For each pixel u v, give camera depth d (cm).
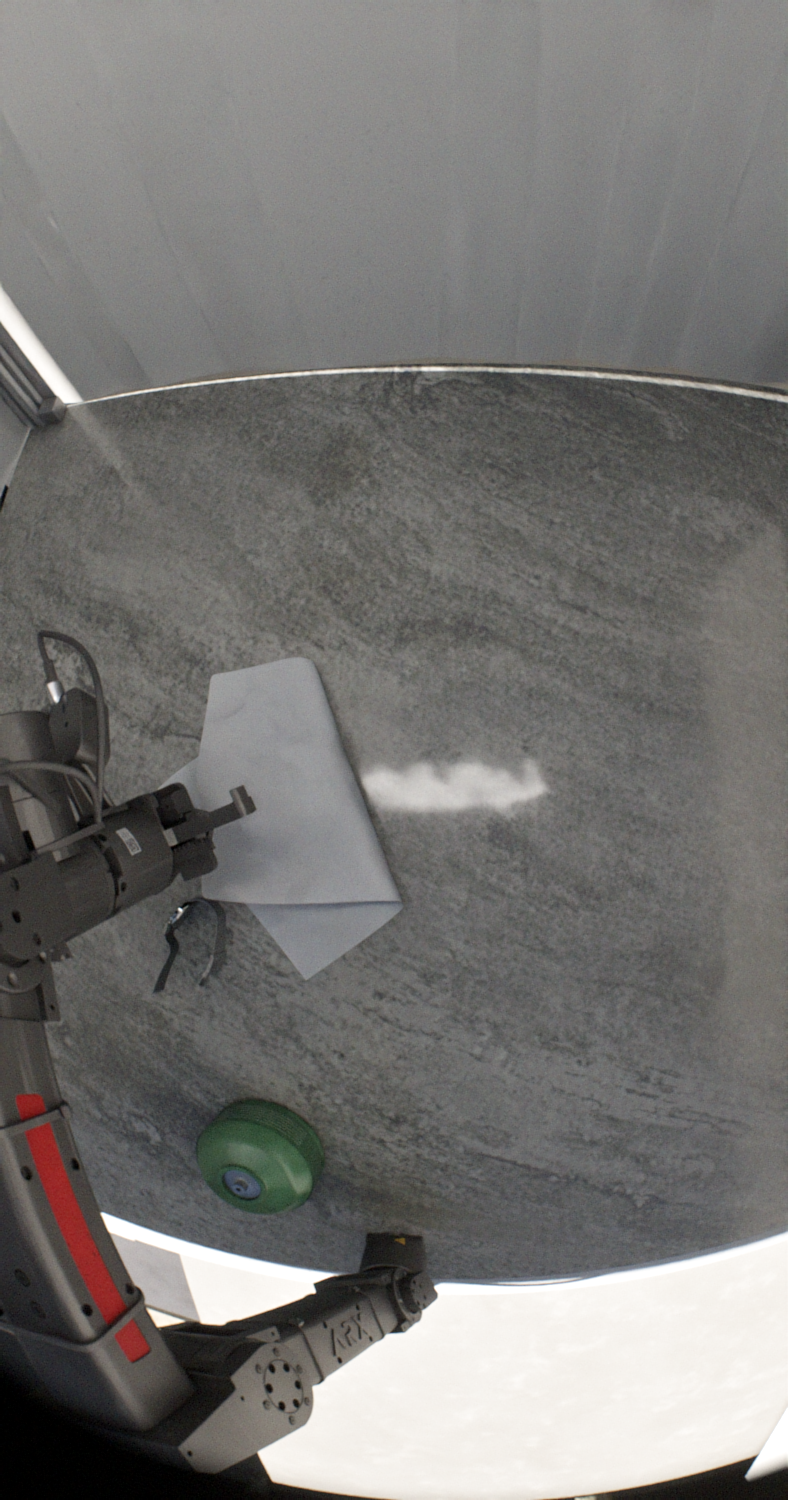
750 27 22.7
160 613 55.1
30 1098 13.2
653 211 43.6
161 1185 37.3
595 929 47.2
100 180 34.8
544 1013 45.0
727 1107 41.6
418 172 40.7
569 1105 42.2
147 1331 8.4
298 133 34.9
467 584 56.3
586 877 48.6
